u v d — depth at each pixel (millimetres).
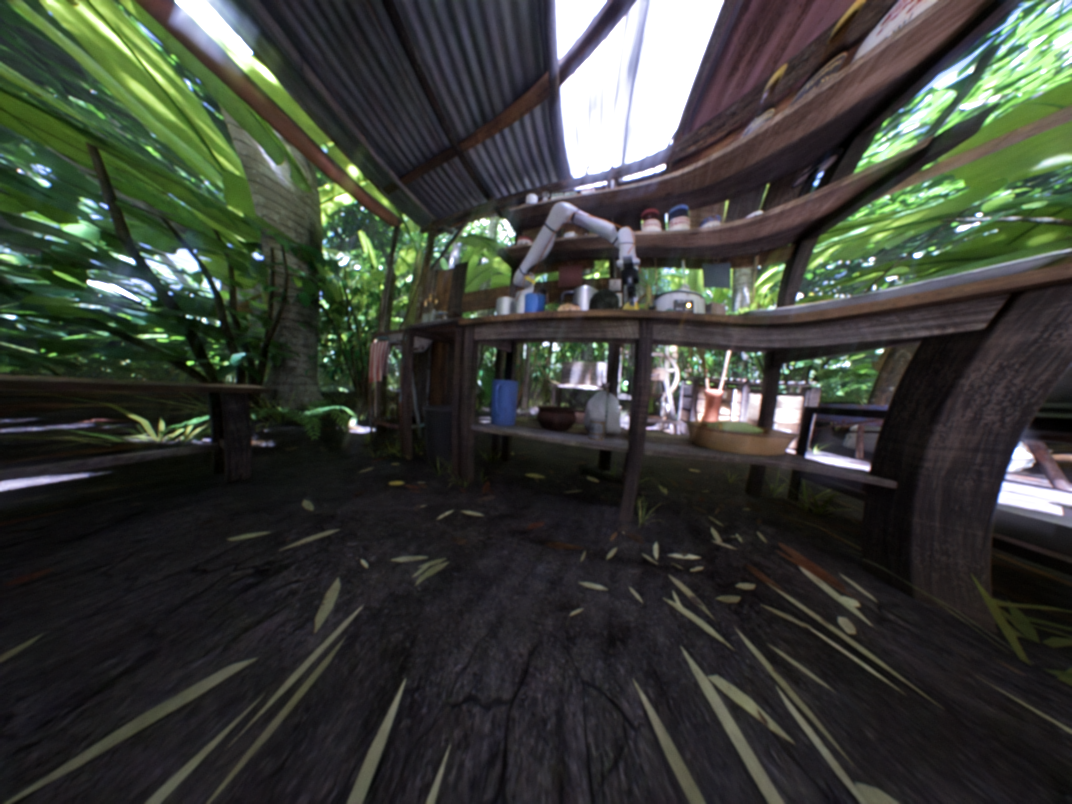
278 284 1661
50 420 1215
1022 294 501
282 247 1423
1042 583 728
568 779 254
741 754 290
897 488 551
